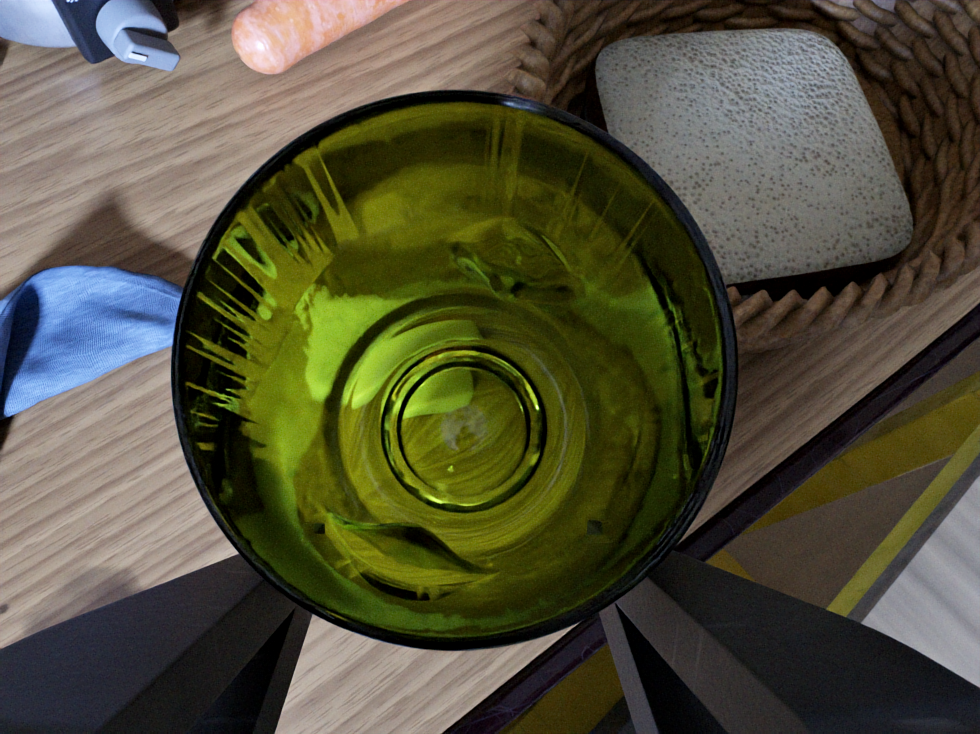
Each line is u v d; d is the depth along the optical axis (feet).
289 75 1.182
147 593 0.329
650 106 1.051
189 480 0.951
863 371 1.106
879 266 1.032
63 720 0.223
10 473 0.930
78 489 0.933
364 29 1.229
